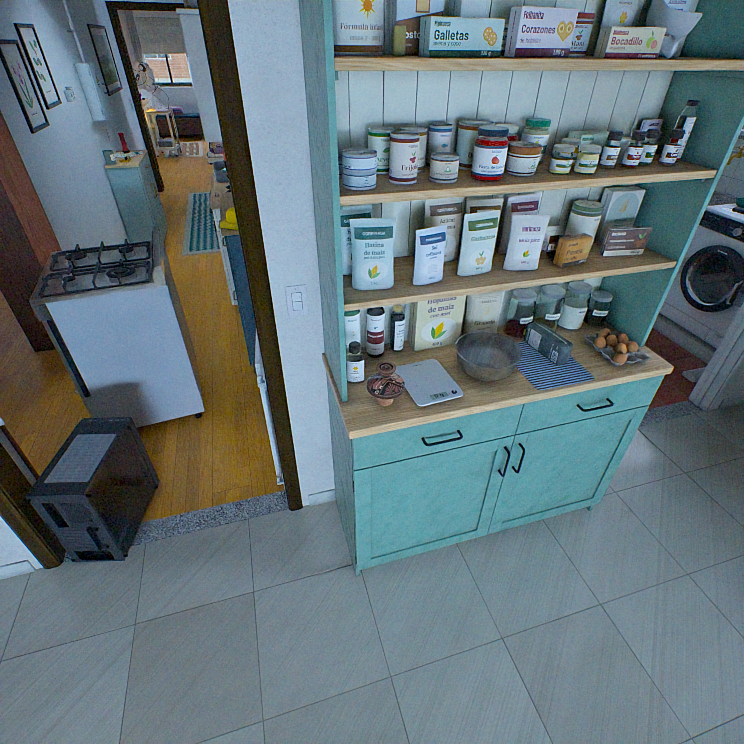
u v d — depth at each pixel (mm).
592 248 1584
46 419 2630
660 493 2258
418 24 1048
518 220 1336
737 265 2855
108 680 1573
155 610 1766
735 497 2245
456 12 1061
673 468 2393
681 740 1459
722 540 2049
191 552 1966
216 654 1644
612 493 2254
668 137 1457
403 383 1382
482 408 1432
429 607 1790
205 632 1704
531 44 1059
